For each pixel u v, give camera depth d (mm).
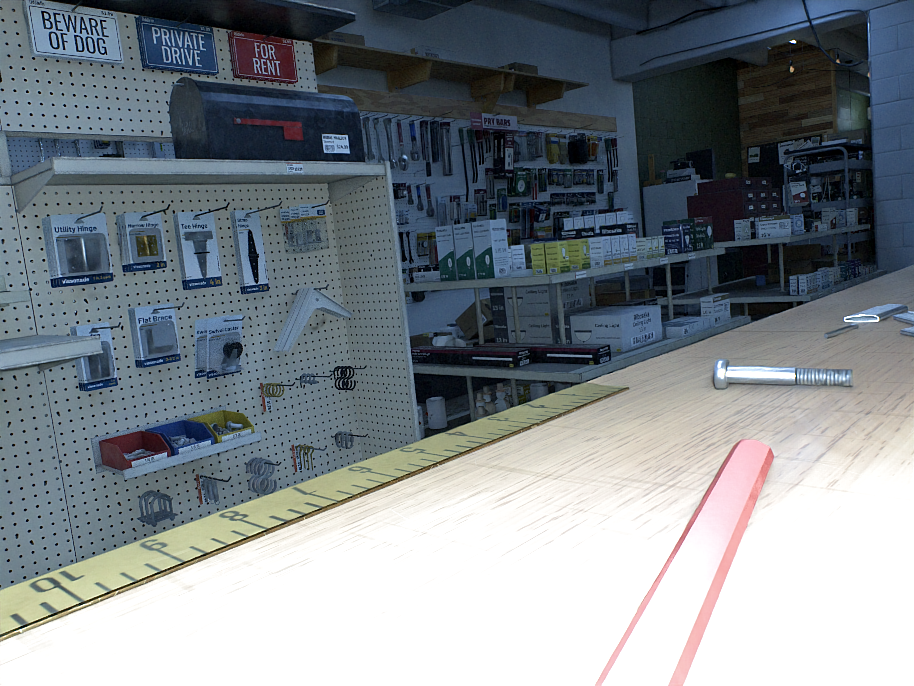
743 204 4669
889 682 119
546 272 2801
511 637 144
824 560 163
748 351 430
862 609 141
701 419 291
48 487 1722
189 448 1804
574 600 156
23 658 156
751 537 178
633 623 133
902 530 174
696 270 8104
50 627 169
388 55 5157
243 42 2033
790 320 539
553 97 6750
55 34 1686
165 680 141
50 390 1723
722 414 295
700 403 317
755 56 9634
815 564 161
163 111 1912
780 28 6709
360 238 2236
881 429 254
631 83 8207
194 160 1688
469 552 186
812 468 222
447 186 6026
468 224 2918
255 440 1928
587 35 7566
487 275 2895
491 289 3397
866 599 145
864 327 473
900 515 182
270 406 2141
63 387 1744
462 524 206
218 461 2035
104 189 1807
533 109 6812
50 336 1589
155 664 148
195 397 1984
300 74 2216
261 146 1885
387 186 2112
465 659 138
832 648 130
